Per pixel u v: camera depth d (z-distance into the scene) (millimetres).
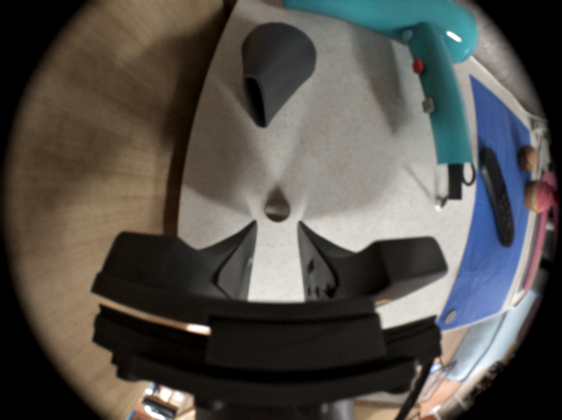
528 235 153
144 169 146
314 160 154
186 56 154
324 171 154
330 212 157
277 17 143
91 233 91
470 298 161
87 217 87
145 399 798
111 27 57
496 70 129
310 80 148
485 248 155
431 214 155
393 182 154
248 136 153
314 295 79
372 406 158
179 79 159
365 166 153
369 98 148
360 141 152
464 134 91
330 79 148
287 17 142
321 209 157
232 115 152
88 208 87
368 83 147
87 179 83
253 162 155
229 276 70
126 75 91
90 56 54
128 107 106
